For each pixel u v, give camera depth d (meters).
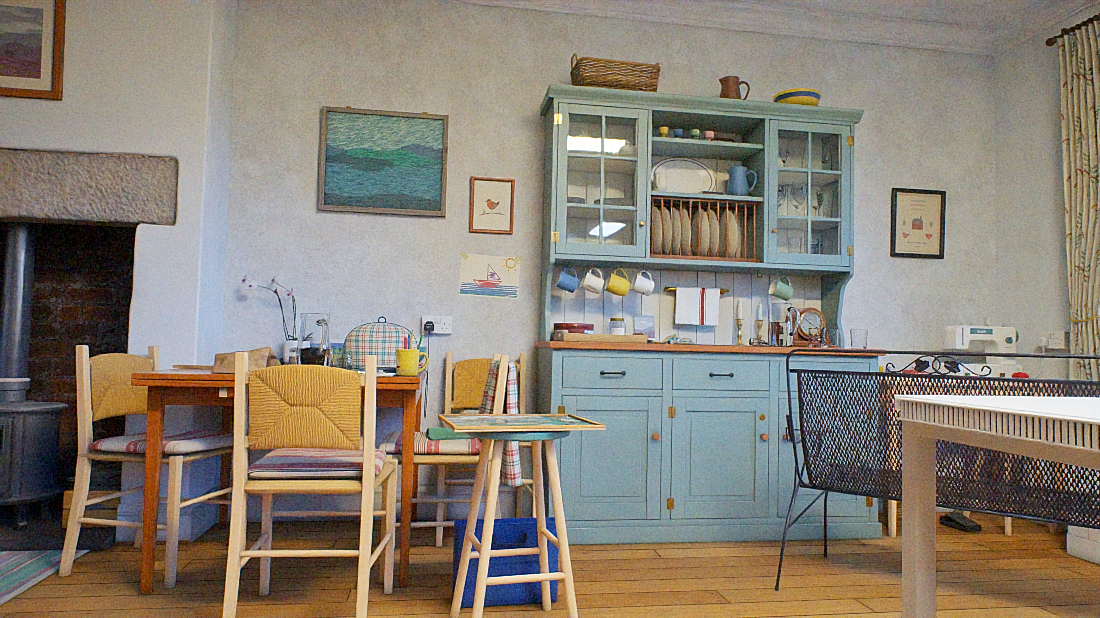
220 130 3.216
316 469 2.071
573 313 3.568
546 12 3.651
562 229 3.304
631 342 3.120
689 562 2.840
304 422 1.993
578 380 3.092
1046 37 3.713
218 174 3.208
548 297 3.382
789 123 3.510
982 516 3.778
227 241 3.354
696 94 3.763
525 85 3.617
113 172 2.991
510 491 3.499
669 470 3.140
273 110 3.414
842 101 3.897
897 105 3.950
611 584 2.554
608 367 3.116
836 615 2.306
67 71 2.956
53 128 2.938
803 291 3.772
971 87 4.030
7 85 2.911
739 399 3.207
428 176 3.493
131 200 3.000
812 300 3.778
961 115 4.012
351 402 2.018
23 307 3.140
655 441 3.136
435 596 2.390
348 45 3.484
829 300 3.707
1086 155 3.311
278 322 3.375
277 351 3.369
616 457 3.108
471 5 3.590
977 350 3.964
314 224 3.421
